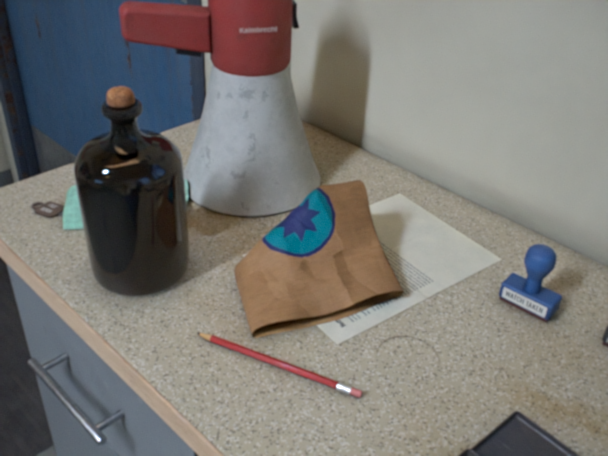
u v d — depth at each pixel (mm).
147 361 641
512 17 775
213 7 769
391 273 729
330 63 1008
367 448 571
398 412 605
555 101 776
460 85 860
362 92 984
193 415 591
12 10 1867
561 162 800
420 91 908
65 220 812
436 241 828
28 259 761
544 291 721
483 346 680
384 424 593
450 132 899
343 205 745
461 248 819
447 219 872
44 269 748
